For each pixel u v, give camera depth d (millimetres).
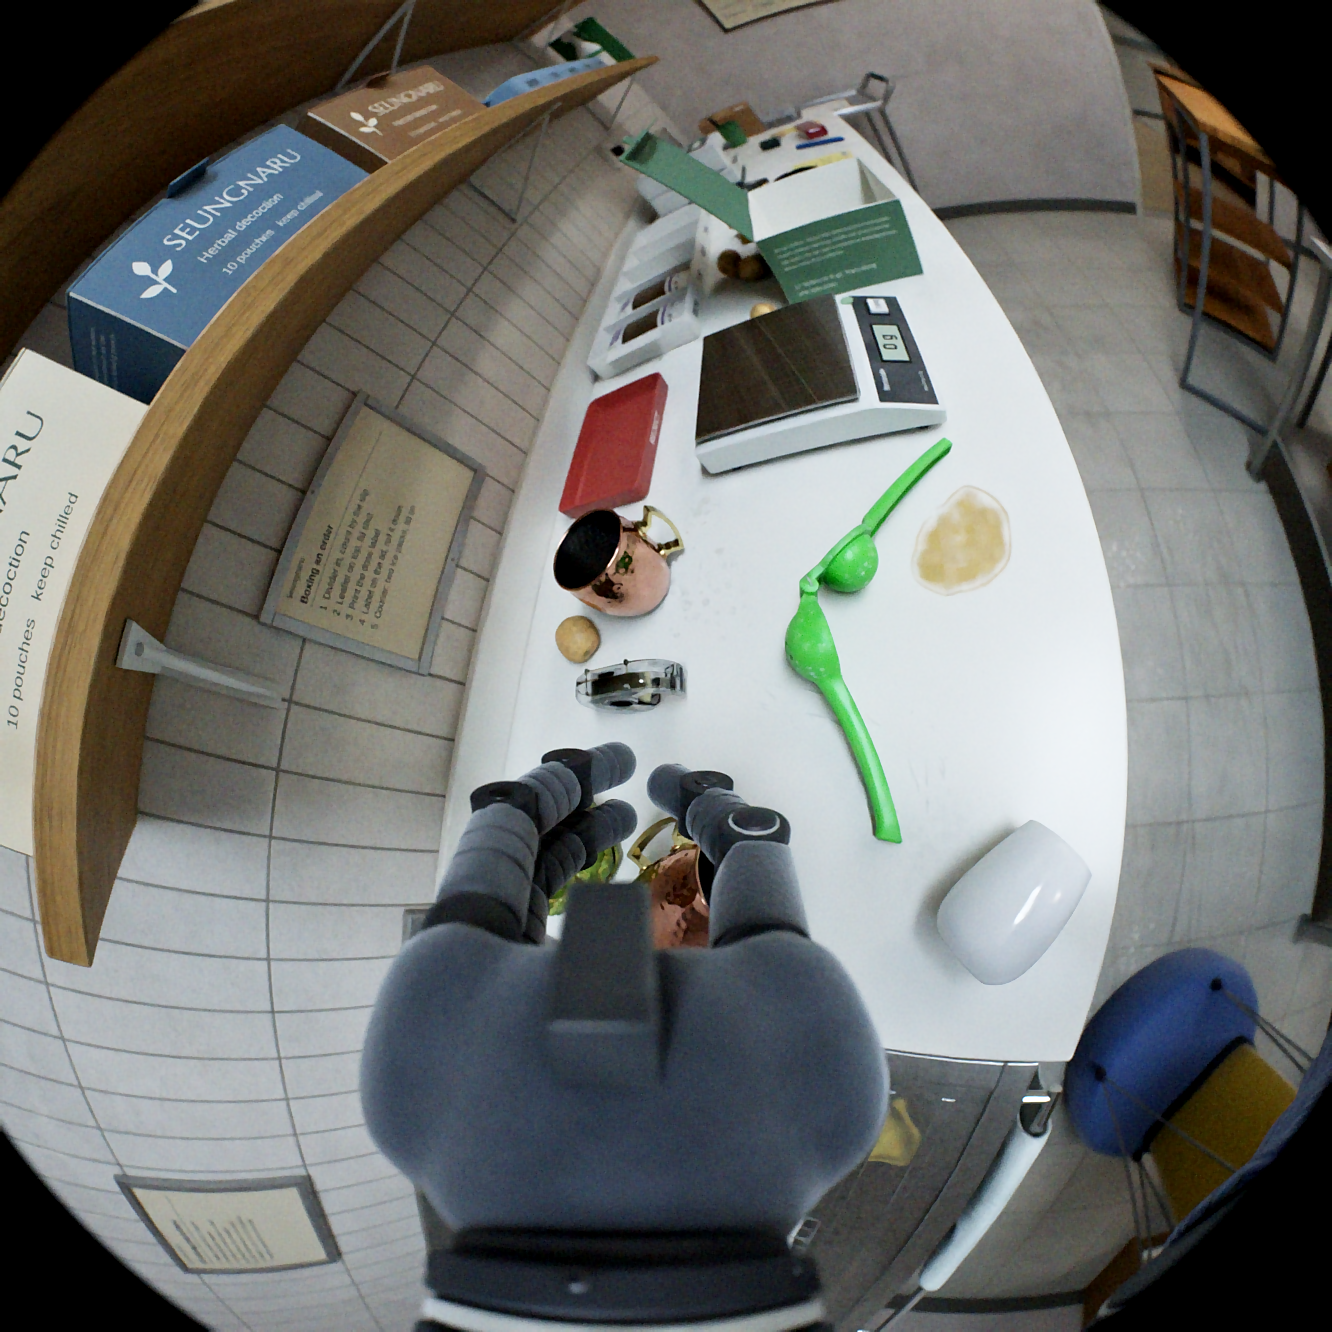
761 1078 51
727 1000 65
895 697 314
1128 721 697
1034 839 188
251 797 315
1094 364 831
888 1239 144
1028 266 991
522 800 148
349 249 194
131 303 76
